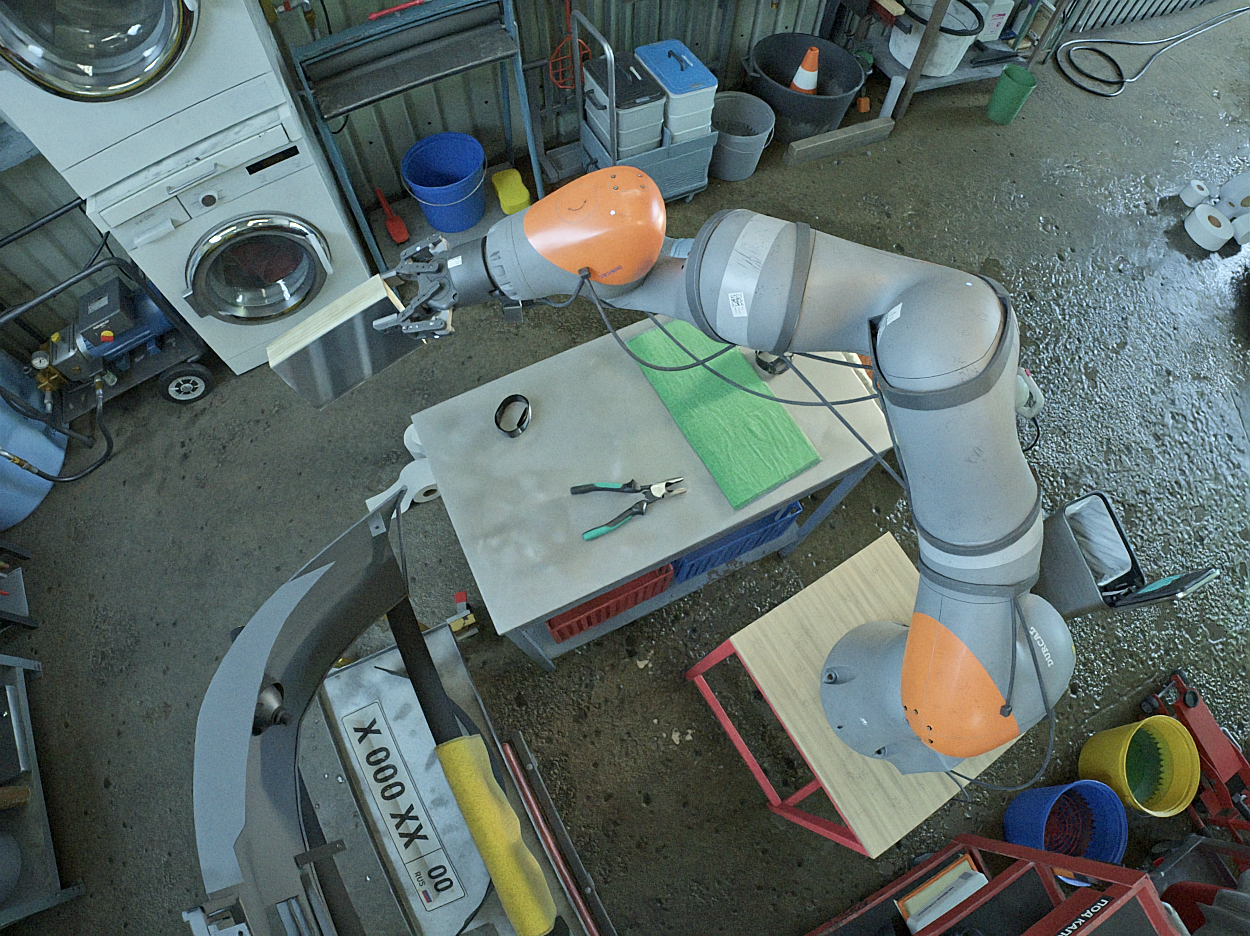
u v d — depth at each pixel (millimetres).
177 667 1820
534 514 1131
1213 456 2118
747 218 619
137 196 1374
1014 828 1582
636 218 658
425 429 1191
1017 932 1133
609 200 660
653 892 1617
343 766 1444
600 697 1820
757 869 1639
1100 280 2425
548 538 1115
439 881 1365
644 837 1675
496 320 2293
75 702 1756
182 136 1354
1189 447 2133
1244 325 2375
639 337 1251
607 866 1645
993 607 623
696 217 2481
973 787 1708
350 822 1672
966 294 524
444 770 1110
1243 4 3483
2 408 1749
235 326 1993
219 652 1844
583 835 1676
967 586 627
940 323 510
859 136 2592
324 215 1805
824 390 1226
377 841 1398
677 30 2270
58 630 1843
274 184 1624
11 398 1713
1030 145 2739
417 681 1167
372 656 1547
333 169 2248
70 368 1900
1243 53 3251
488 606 1071
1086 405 2192
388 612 1218
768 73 2667
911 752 957
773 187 2552
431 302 763
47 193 1677
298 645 1070
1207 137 2891
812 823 1274
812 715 1057
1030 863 1159
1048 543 1754
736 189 2544
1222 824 1585
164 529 1990
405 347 847
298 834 1040
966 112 2807
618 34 2259
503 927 1330
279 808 1023
